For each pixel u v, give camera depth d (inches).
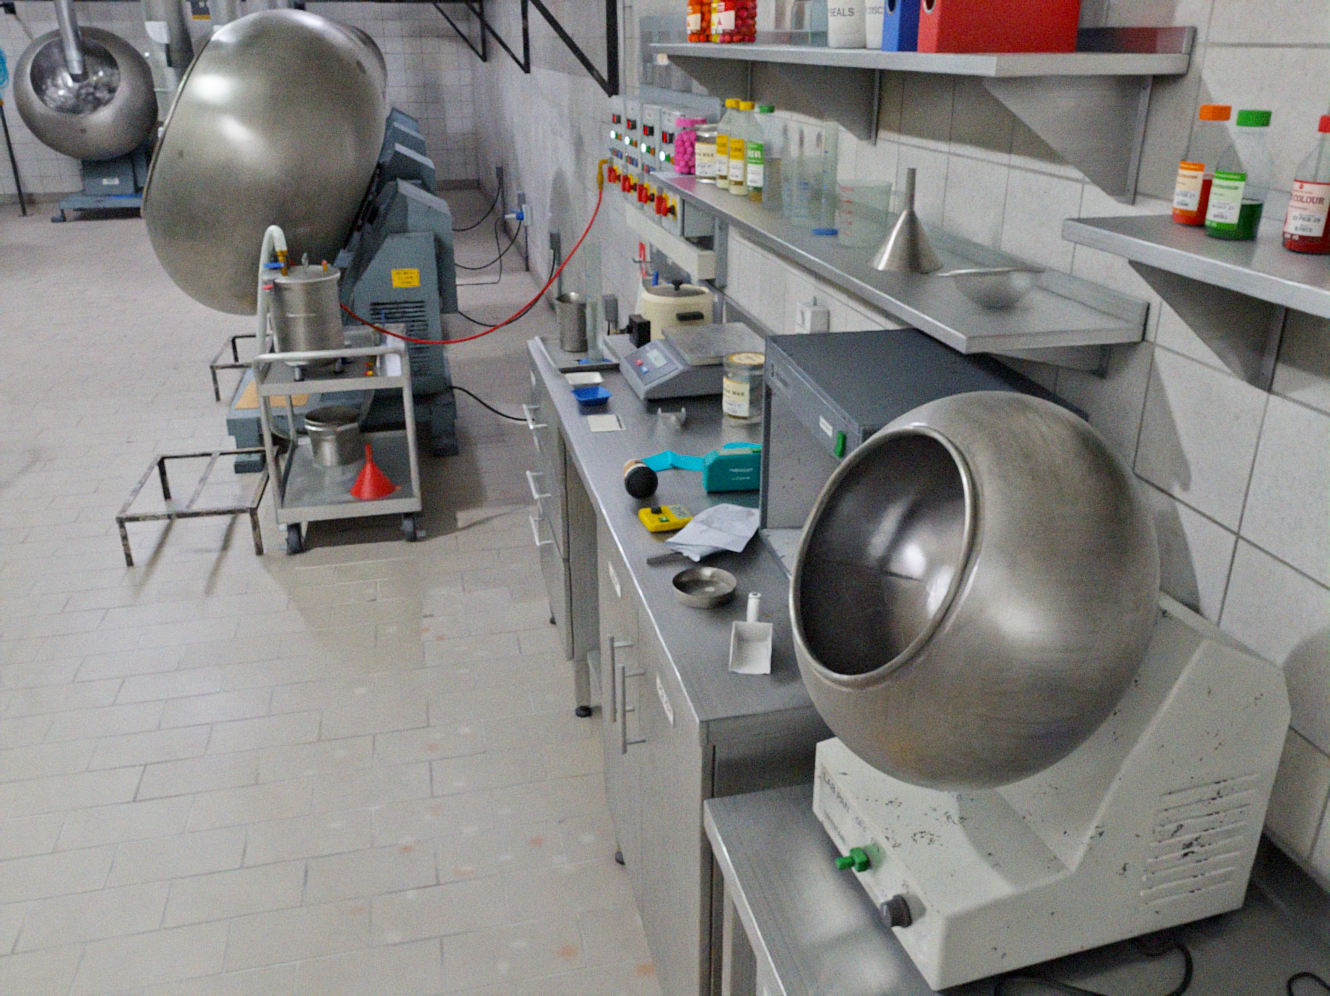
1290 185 45.07
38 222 427.89
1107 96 52.98
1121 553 36.49
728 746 56.06
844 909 48.12
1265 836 49.06
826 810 51.55
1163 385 53.93
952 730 37.53
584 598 111.46
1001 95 51.74
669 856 66.95
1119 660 36.57
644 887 77.49
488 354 248.83
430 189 250.64
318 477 163.20
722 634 62.43
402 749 111.33
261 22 166.24
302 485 160.32
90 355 249.15
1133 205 54.90
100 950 86.93
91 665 126.35
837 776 49.84
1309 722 46.70
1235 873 45.93
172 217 164.34
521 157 327.89
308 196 164.51
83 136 410.03
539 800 103.84
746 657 59.97
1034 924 43.24
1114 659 36.41
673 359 103.28
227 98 158.81
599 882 93.77
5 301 300.32
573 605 111.48
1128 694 42.35
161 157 163.46
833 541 49.96
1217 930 46.92
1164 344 53.57
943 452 48.89
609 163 156.12
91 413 210.82
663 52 105.67
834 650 49.23
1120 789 41.79
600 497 80.96
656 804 69.72
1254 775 43.68
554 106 250.48
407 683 122.65
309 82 162.39
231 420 182.18
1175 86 51.17
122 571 148.54
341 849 97.66
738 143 97.08
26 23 449.97
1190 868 44.63
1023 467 37.77
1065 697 36.26
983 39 53.87
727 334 107.61
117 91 438.32
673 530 75.54
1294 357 45.69
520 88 314.42
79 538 158.34
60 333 267.73
